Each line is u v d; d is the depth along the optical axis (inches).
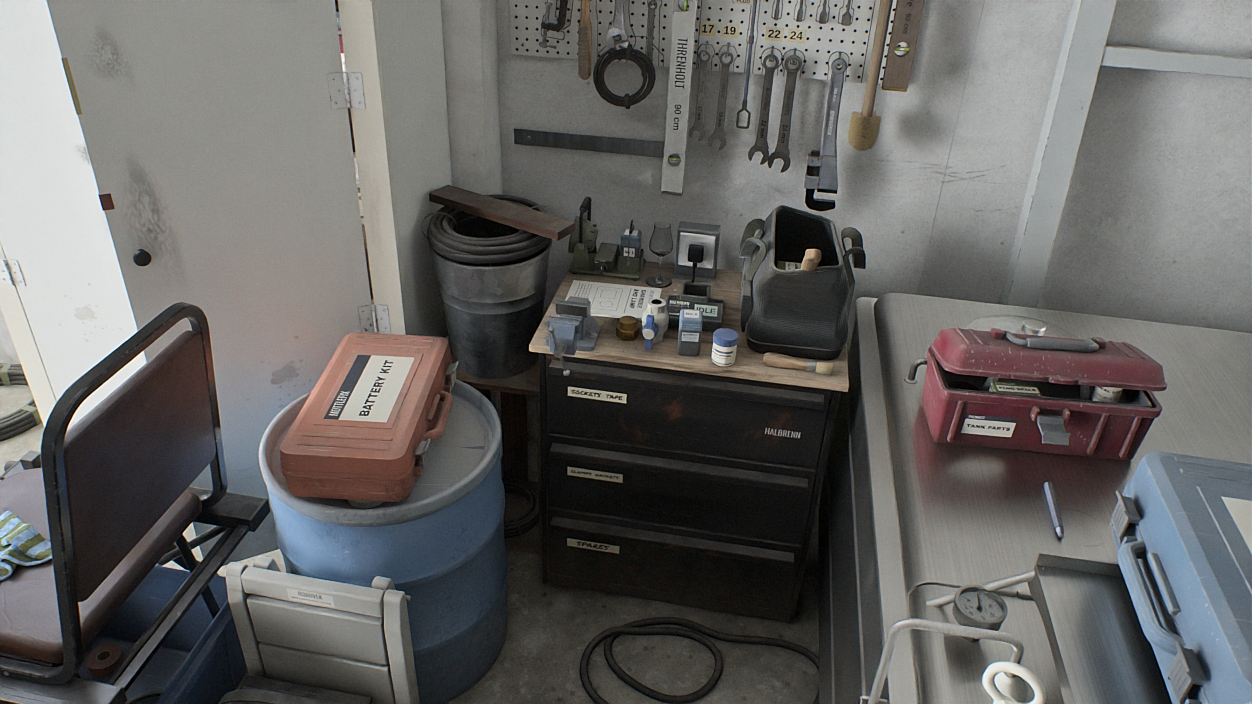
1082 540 51.66
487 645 79.44
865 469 64.60
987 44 78.61
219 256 72.25
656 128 88.08
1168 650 35.29
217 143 68.07
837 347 72.63
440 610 72.37
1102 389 57.68
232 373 77.60
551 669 82.09
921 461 57.49
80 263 84.85
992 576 49.03
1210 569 35.20
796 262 83.76
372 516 64.96
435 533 68.15
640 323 77.88
